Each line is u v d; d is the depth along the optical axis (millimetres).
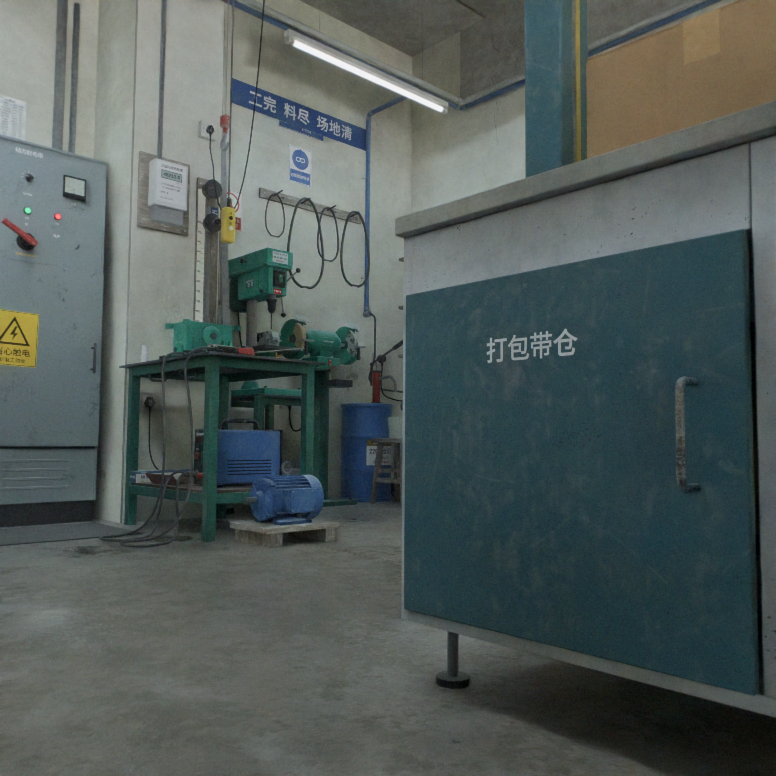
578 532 949
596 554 929
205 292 3695
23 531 3021
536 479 1001
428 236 1198
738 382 812
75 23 3751
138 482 3265
